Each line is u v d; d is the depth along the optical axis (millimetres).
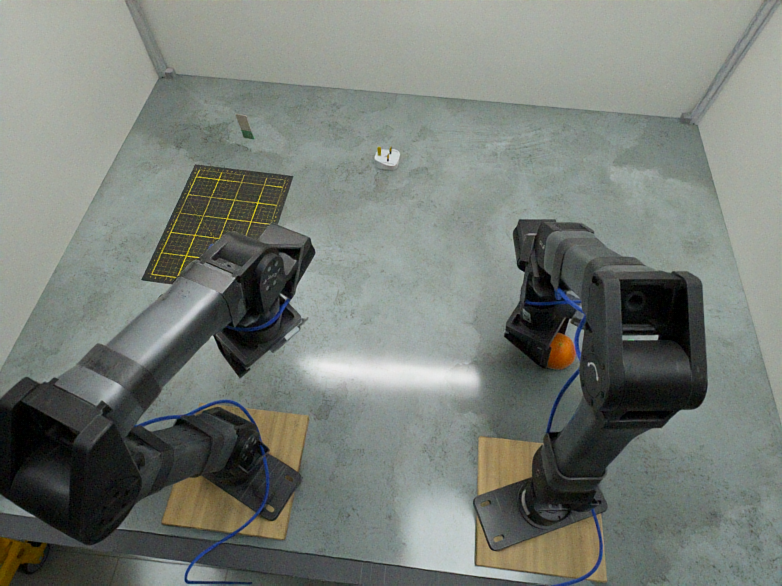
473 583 707
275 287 558
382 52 1136
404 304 929
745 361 880
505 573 711
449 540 732
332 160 1111
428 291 944
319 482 770
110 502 405
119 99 1099
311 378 854
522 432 812
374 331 900
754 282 925
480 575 710
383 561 717
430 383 852
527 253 700
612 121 1185
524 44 1081
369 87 1220
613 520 748
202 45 1174
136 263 968
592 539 723
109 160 1087
